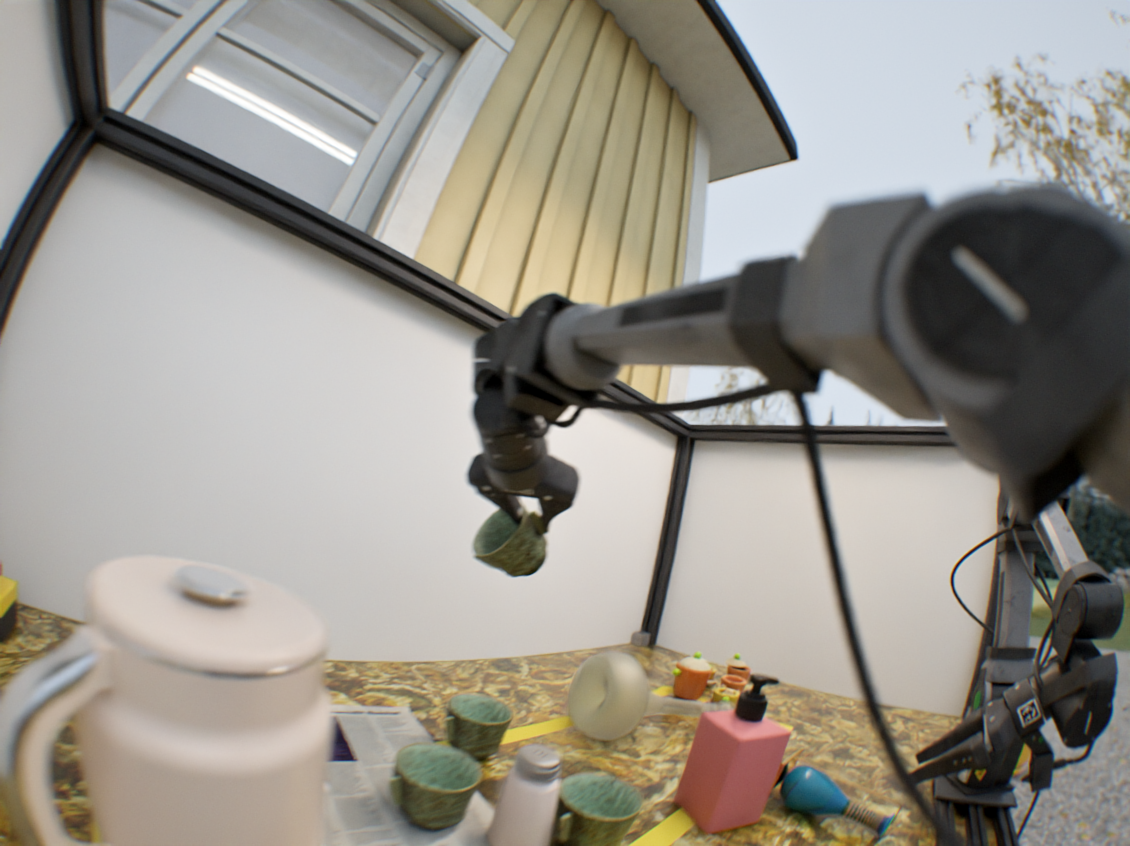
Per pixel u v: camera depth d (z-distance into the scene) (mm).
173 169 398
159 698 103
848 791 387
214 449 490
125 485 396
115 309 382
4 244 227
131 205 379
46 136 223
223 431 500
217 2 490
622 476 1113
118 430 392
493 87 938
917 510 816
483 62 885
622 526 1115
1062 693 174
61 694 71
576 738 541
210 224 468
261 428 539
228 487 502
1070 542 264
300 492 578
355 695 507
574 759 479
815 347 129
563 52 1121
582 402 307
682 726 624
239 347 514
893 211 93
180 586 161
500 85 954
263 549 533
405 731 455
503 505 458
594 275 1206
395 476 690
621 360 265
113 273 375
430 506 735
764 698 397
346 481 630
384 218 752
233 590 166
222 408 499
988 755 208
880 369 110
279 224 532
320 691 183
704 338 179
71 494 338
